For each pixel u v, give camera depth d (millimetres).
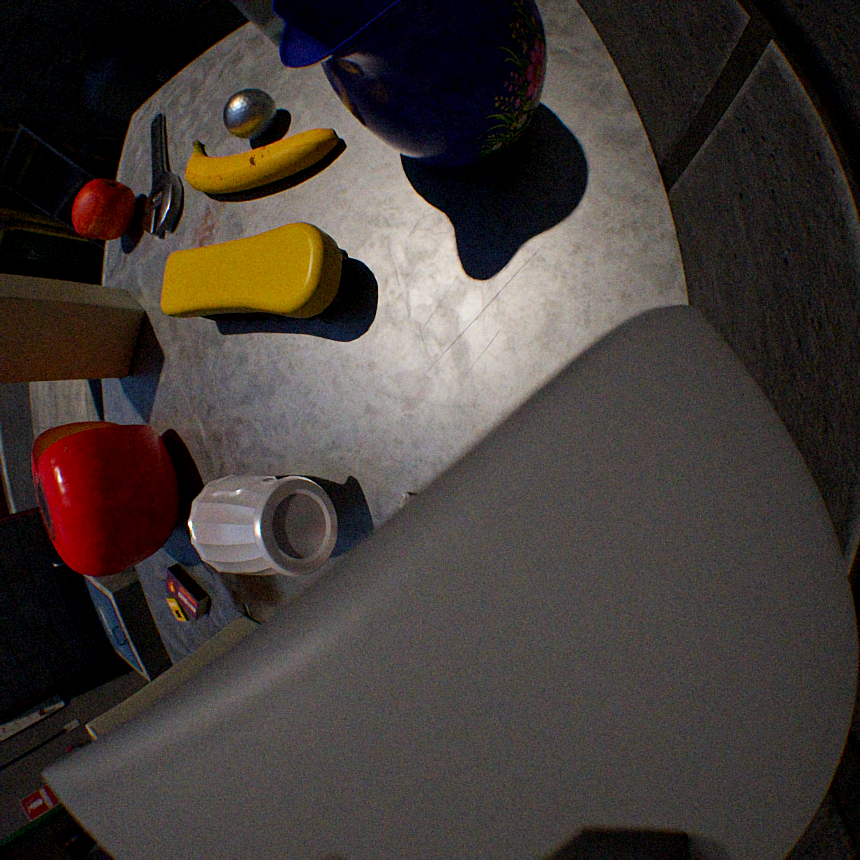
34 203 826
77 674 1444
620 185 134
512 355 168
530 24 66
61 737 871
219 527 162
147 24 524
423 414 188
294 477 167
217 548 165
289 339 215
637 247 136
